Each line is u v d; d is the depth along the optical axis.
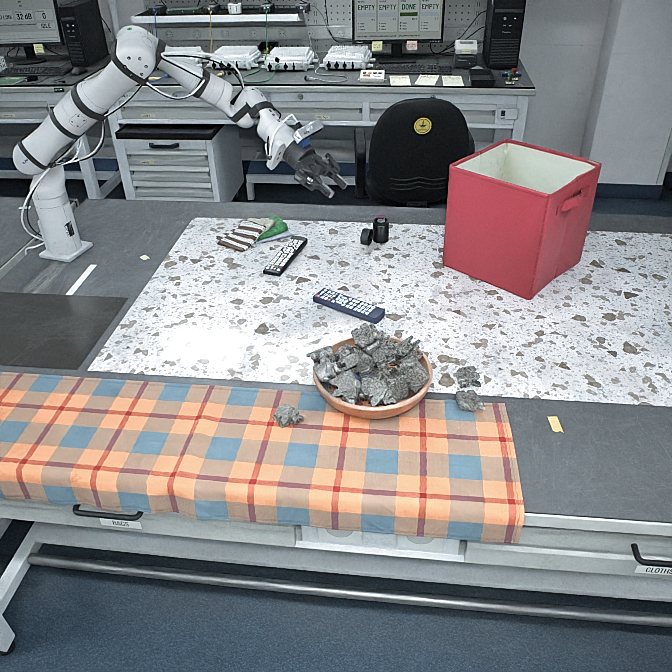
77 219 1.993
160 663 1.677
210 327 1.480
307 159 1.605
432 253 1.748
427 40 3.612
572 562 1.118
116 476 1.109
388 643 1.710
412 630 1.739
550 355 1.363
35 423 1.226
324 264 1.712
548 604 1.620
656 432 1.168
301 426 1.203
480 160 1.615
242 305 1.554
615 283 1.599
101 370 1.357
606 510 1.026
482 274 1.603
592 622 1.741
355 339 1.260
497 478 1.087
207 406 1.250
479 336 1.426
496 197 1.467
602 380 1.291
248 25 3.891
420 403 1.248
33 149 1.570
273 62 3.509
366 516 1.068
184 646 1.715
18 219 2.007
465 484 1.077
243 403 1.260
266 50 3.693
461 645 1.700
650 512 1.020
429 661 1.666
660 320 1.461
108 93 1.467
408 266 1.692
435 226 1.885
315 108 3.384
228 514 1.113
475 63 3.477
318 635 1.734
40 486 1.133
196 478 1.099
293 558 1.722
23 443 1.182
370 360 1.257
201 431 1.189
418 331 1.447
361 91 3.263
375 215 1.960
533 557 1.122
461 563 1.696
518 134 3.310
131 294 1.612
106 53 3.997
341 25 3.809
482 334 1.432
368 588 1.671
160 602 1.824
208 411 1.237
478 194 1.499
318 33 3.827
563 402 1.242
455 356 1.368
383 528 1.080
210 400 1.266
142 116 3.503
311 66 3.536
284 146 1.570
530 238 1.451
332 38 3.836
